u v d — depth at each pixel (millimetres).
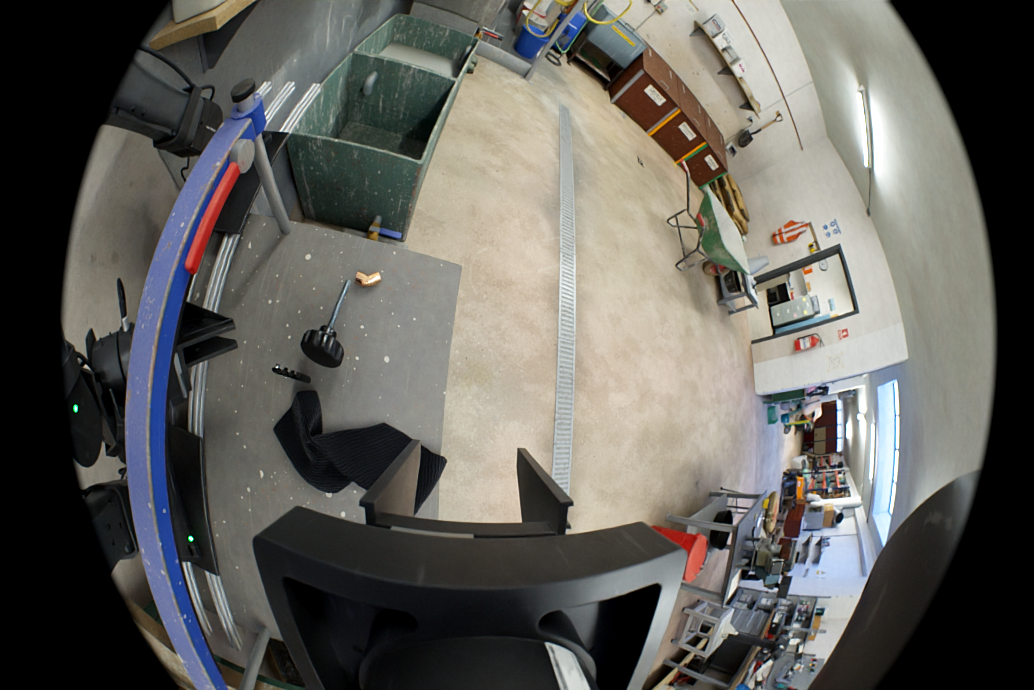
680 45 2024
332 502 258
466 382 1146
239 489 183
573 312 1525
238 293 228
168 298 64
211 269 199
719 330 2731
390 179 724
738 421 2735
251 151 115
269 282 258
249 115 101
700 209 2108
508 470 1161
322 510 248
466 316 1202
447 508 988
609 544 53
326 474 255
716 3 1262
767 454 3628
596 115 2274
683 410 1984
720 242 1859
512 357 1282
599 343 1592
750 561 1257
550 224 1576
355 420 300
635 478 1562
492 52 1601
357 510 273
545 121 1803
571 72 2311
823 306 4151
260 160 154
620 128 2487
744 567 1060
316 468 244
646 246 2118
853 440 4672
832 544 2309
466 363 1162
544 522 72
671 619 1572
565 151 1824
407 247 1019
